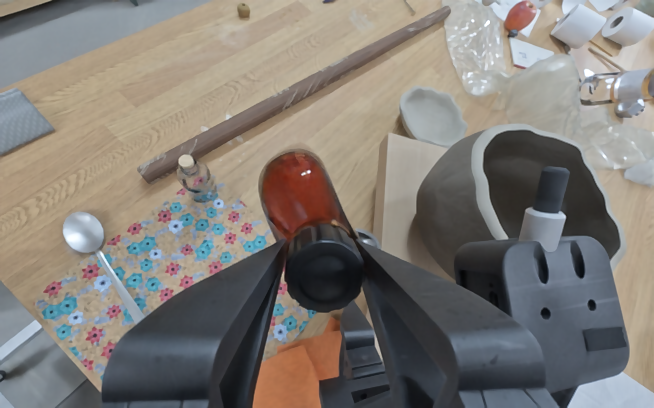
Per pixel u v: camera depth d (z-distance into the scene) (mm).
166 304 63
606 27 863
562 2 888
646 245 580
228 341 57
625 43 850
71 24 1330
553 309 86
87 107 406
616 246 251
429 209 275
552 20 830
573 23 728
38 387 858
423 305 68
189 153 391
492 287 93
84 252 341
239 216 398
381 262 97
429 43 651
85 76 423
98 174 377
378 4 658
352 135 502
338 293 101
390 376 88
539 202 90
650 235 594
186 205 386
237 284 76
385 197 361
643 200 630
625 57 855
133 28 1404
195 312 61
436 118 552
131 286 337
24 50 1230
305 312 373
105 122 405
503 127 272
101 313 321
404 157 392
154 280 345
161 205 378
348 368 155
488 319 62
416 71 605
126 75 439
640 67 855
